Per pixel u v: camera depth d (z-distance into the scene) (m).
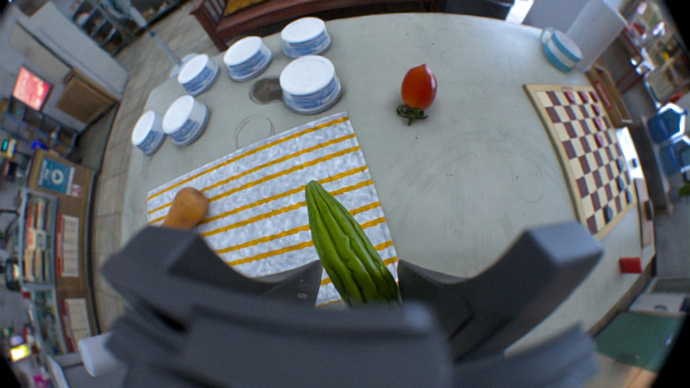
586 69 0.293
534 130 0.275
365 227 0.270
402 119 0.310
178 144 0.347
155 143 0.354
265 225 0.287
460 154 0.283
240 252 0.281
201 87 0.377
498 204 0.255
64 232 0.896
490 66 0.322
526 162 0.263
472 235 0.250
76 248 1.004
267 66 0.375
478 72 0.320
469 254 0.244
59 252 0.785
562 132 0.255
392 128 0.307
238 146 0.334
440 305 0.059
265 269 0.270
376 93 0.328
